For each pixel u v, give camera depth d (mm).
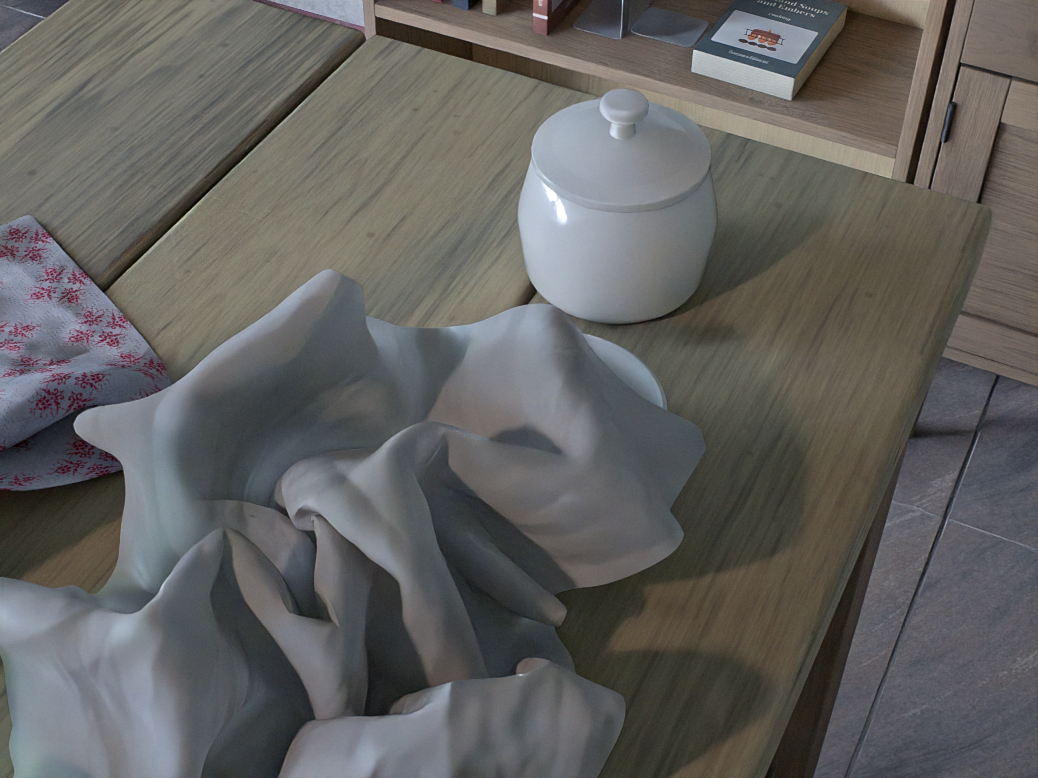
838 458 640
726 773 532
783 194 771
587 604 585
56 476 624
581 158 659
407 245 741
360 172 783
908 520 1908
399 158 792
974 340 1795
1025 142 1597
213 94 834
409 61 858
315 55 863
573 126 676
